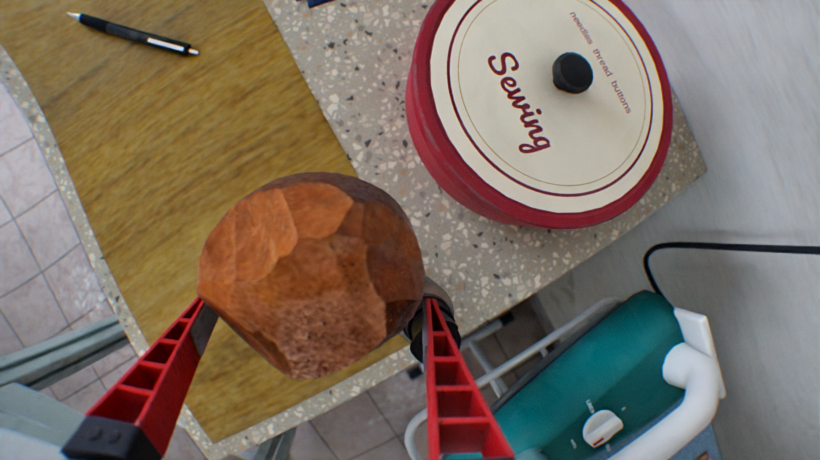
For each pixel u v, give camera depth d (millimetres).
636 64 260
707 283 429
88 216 286
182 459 1142
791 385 347
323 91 306
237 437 307
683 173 342
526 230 326
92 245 288
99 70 282
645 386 314
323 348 152
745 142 287
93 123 283
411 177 316
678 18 286
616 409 311
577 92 235
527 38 251
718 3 244
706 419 239
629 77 260
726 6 239
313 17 303
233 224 154
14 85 274
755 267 337
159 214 294
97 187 286
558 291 990
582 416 307
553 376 342
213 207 299
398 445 1218
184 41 291
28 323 1067
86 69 280
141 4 284
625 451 248
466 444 128
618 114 259
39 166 1057
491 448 122
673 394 319
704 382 259
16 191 1051
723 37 255
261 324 147
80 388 1094
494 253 324
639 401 314
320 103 306
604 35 257
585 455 310
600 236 334
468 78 248
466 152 249
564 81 232
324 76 306
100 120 284
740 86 264
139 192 291
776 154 262
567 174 256
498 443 116
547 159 254
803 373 327
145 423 110
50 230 1069
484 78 249
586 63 233
